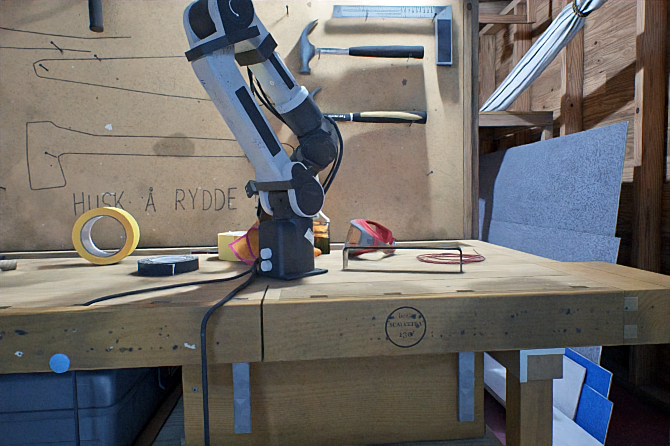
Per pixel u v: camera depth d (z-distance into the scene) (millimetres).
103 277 747
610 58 2340
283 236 695
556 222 2154
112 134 1162
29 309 537
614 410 1937
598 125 2447
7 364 528
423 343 564
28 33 1132
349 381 671
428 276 700
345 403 672
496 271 732
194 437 659
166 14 1154
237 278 714
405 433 682
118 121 1161
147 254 1136
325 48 1167
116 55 1151
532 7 2800
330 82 1195
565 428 1683
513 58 3399
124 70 1154
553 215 2185
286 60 1183
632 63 2187
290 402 666
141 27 1151
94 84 1151
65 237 1169
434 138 1225
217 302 555
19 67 1135
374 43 1198
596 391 1701
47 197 1159
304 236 721
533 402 597
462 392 594
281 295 587
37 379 591
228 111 653
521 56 3130
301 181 696
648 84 1985
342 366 669
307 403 668
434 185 1233
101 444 606
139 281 705
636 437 1724
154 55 1158
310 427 671
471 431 690
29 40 1133
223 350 546
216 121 1179
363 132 1210
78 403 596
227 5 597
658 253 2037
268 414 665
